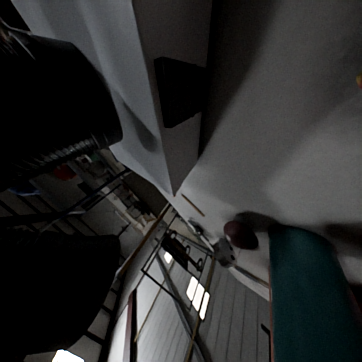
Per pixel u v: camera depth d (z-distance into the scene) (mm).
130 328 4063
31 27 87
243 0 63
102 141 89
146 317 3986
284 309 100
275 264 131
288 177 108
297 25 57
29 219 5880
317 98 67
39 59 50
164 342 2939
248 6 63
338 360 68
